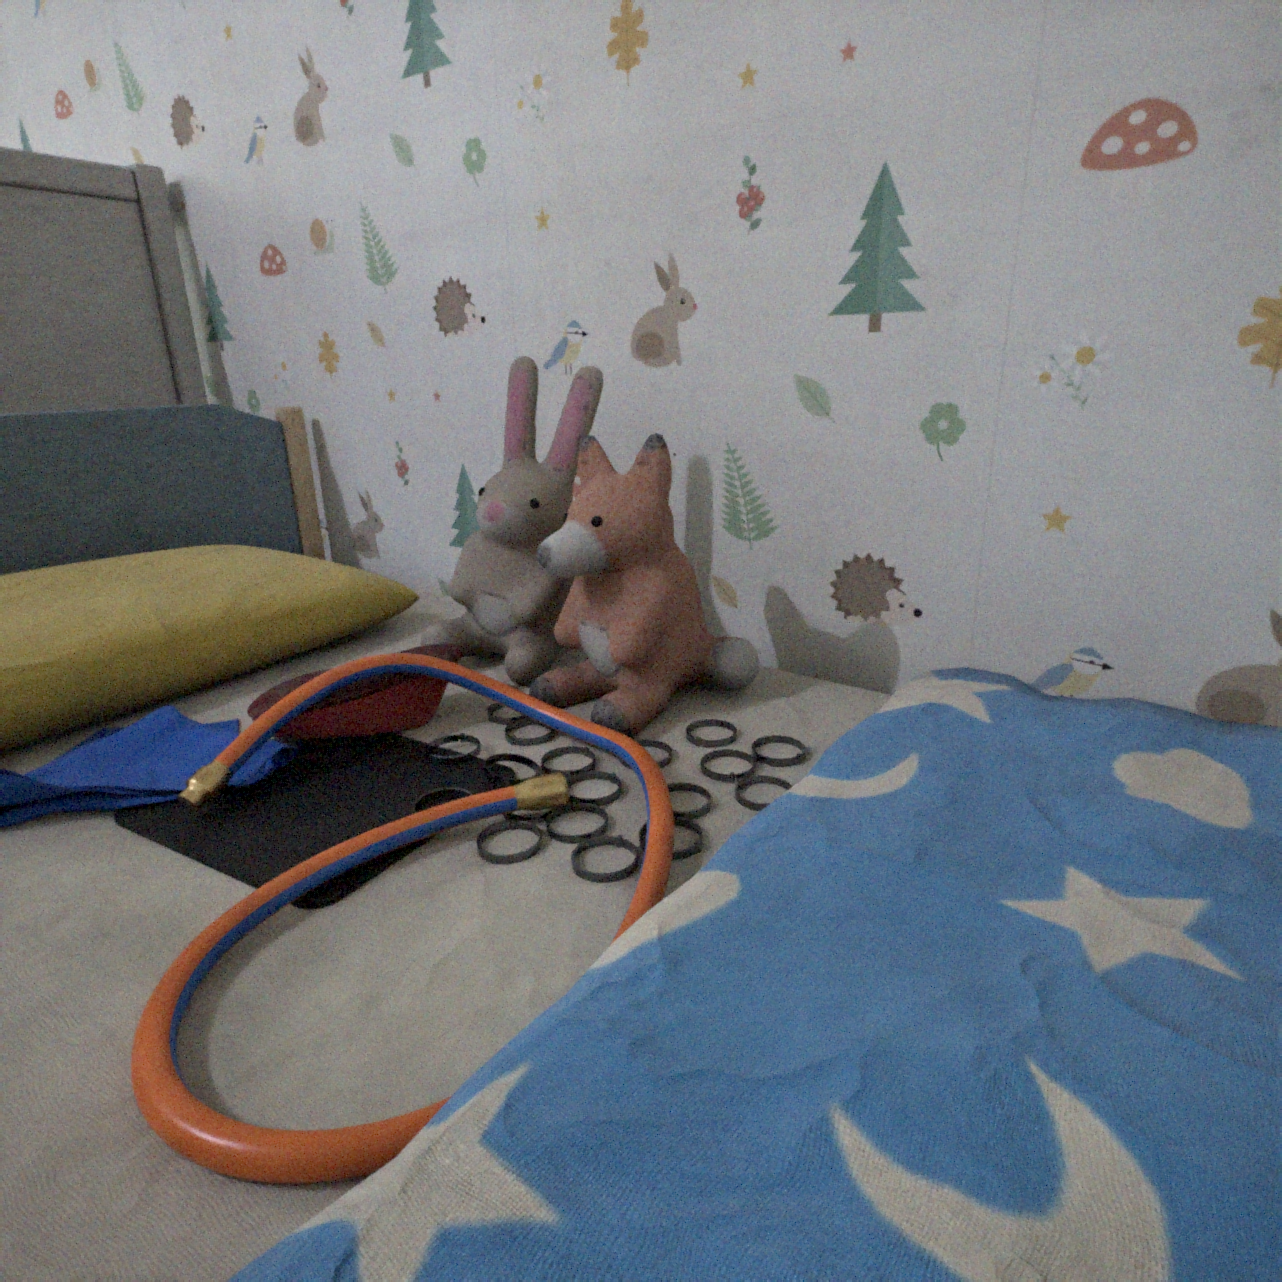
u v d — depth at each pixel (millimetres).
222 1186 306
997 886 389
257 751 601
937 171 642
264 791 576
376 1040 370
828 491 763
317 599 826
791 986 328
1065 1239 234
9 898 473
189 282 1305
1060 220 603
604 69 786
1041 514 662
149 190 1218
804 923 363
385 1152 304
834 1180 253
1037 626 686
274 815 545
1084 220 595
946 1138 261
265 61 1064
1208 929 354
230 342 1283
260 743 574
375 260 1042
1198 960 335
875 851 406
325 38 990
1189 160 553
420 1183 250
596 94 798
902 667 766
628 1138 270
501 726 678
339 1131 308
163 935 440
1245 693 613
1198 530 603
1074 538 652
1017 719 550
